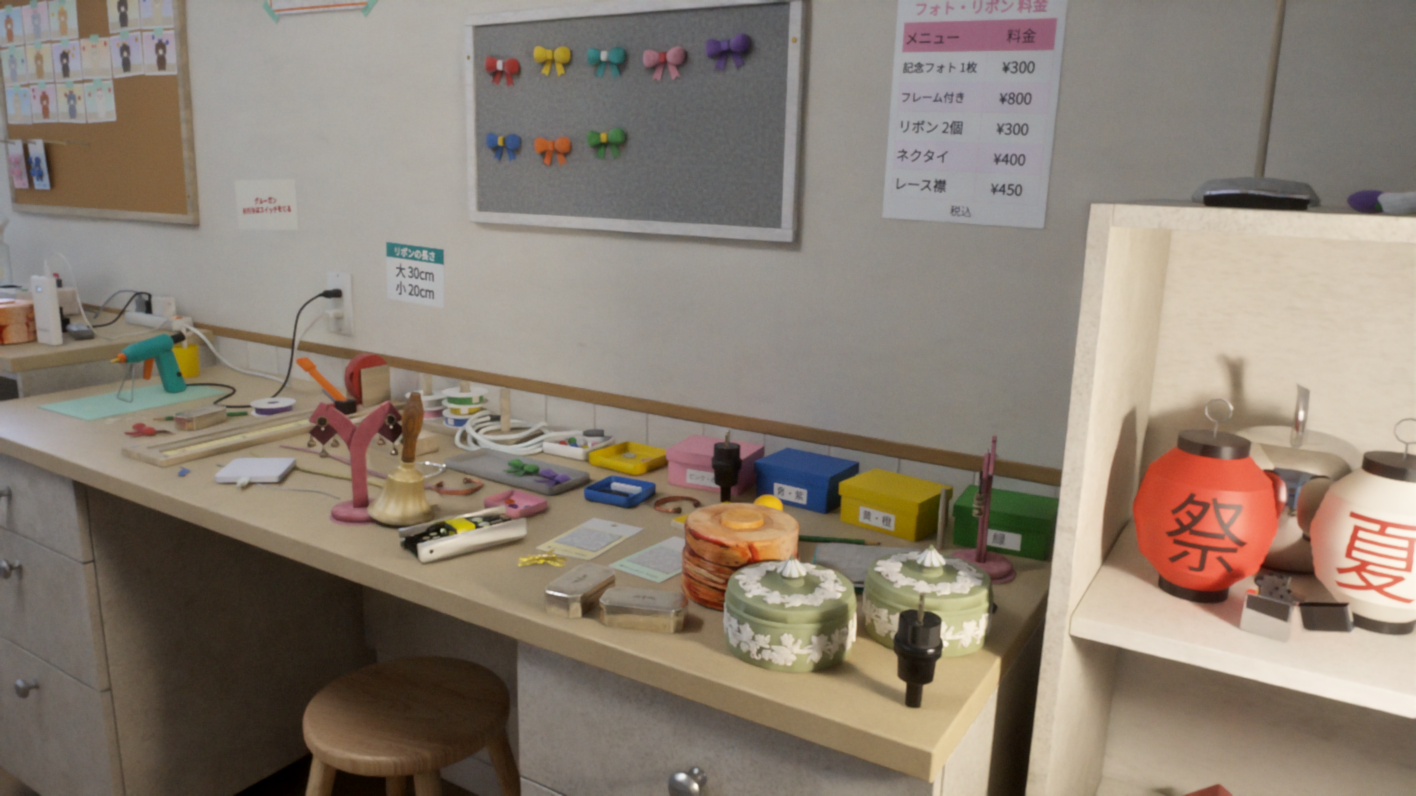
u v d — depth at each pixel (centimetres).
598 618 98.1
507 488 137.0
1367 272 102.1
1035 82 117.4
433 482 138.7
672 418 154.0
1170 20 108.8
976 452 129.3
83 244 239.9
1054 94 116.5
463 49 164.0
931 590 91.9
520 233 164.2
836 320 136.7
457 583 105.4
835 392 138.7
